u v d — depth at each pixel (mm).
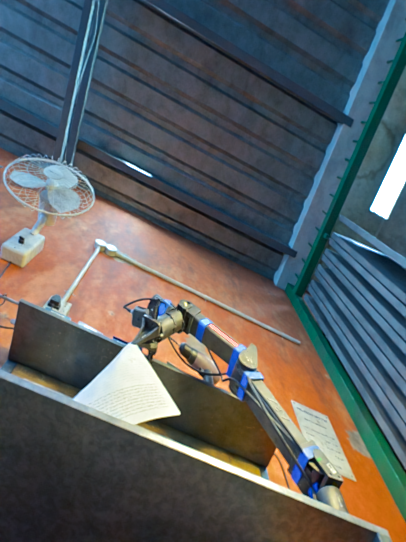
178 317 1003
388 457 1441
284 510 608
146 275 1948
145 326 928
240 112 2561
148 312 999
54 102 2493
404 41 2226
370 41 2469
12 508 603
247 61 2371
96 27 2196
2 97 2412
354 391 1797
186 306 1044
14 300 1165
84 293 1523
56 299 1281
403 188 2979
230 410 1061
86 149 2480
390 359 1642
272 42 2460
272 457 1235
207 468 580
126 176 2656
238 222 2708
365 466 1445
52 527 616
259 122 2590
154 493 595
